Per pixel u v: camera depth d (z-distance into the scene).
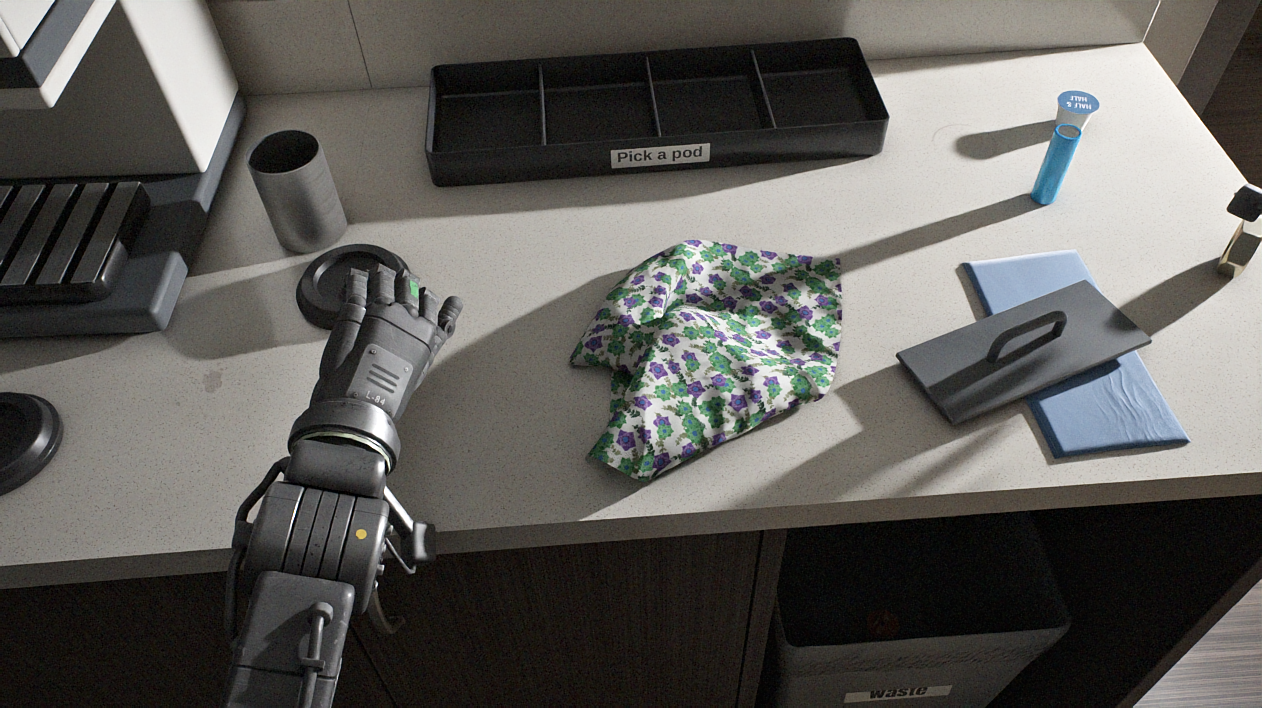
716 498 0.661
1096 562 1.120
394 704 0.944
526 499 0.663
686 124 0.929
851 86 0.964
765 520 0.669
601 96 0.961
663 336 0.704
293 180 0.769
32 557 0.642
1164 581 0.984
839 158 0.897
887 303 0.777
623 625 0.843
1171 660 1.004
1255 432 0.689
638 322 0.722
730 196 0.865
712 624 0.855
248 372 0.742
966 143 0.908
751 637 0.882
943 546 1.489
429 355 0.641
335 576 0.522
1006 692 1.416
